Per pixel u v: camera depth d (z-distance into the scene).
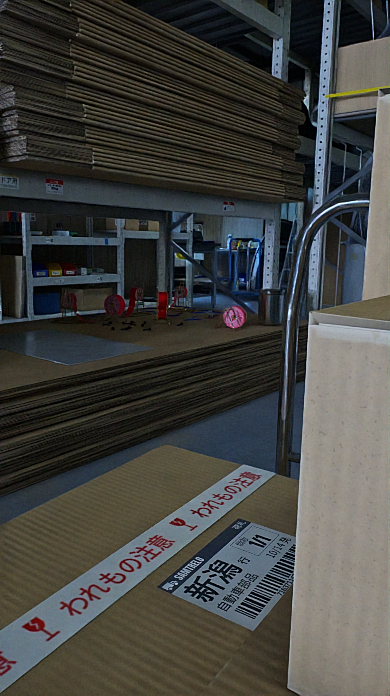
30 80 1.945
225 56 2.724
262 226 9.247
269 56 8.757
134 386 2.213
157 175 2.452
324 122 3.581
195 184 2.656
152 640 0.413
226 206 3.297
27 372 2.000
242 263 9.606
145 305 6.083
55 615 0.437
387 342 0.227
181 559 0.519
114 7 2.157
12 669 0.381
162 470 0.723
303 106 3.987
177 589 0.472
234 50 8.159
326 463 0.252
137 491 0.661
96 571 0.496
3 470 1.771
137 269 6.760
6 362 2.159
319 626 0.266
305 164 5.136
